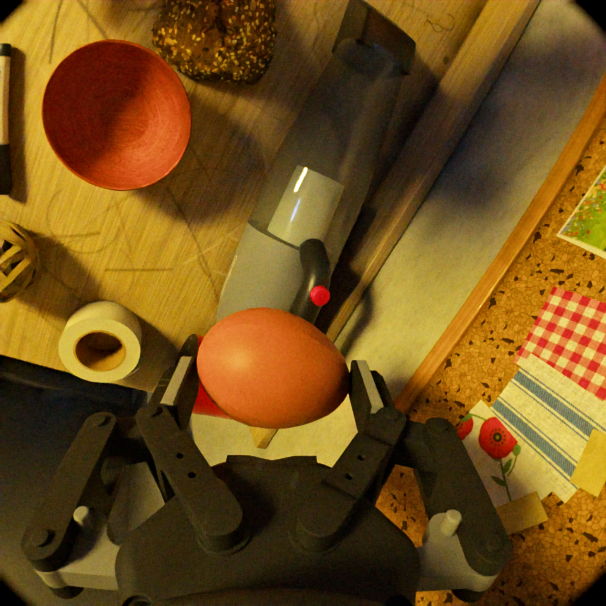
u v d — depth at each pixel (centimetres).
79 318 35.3
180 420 14.6
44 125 25.4
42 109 24.8
